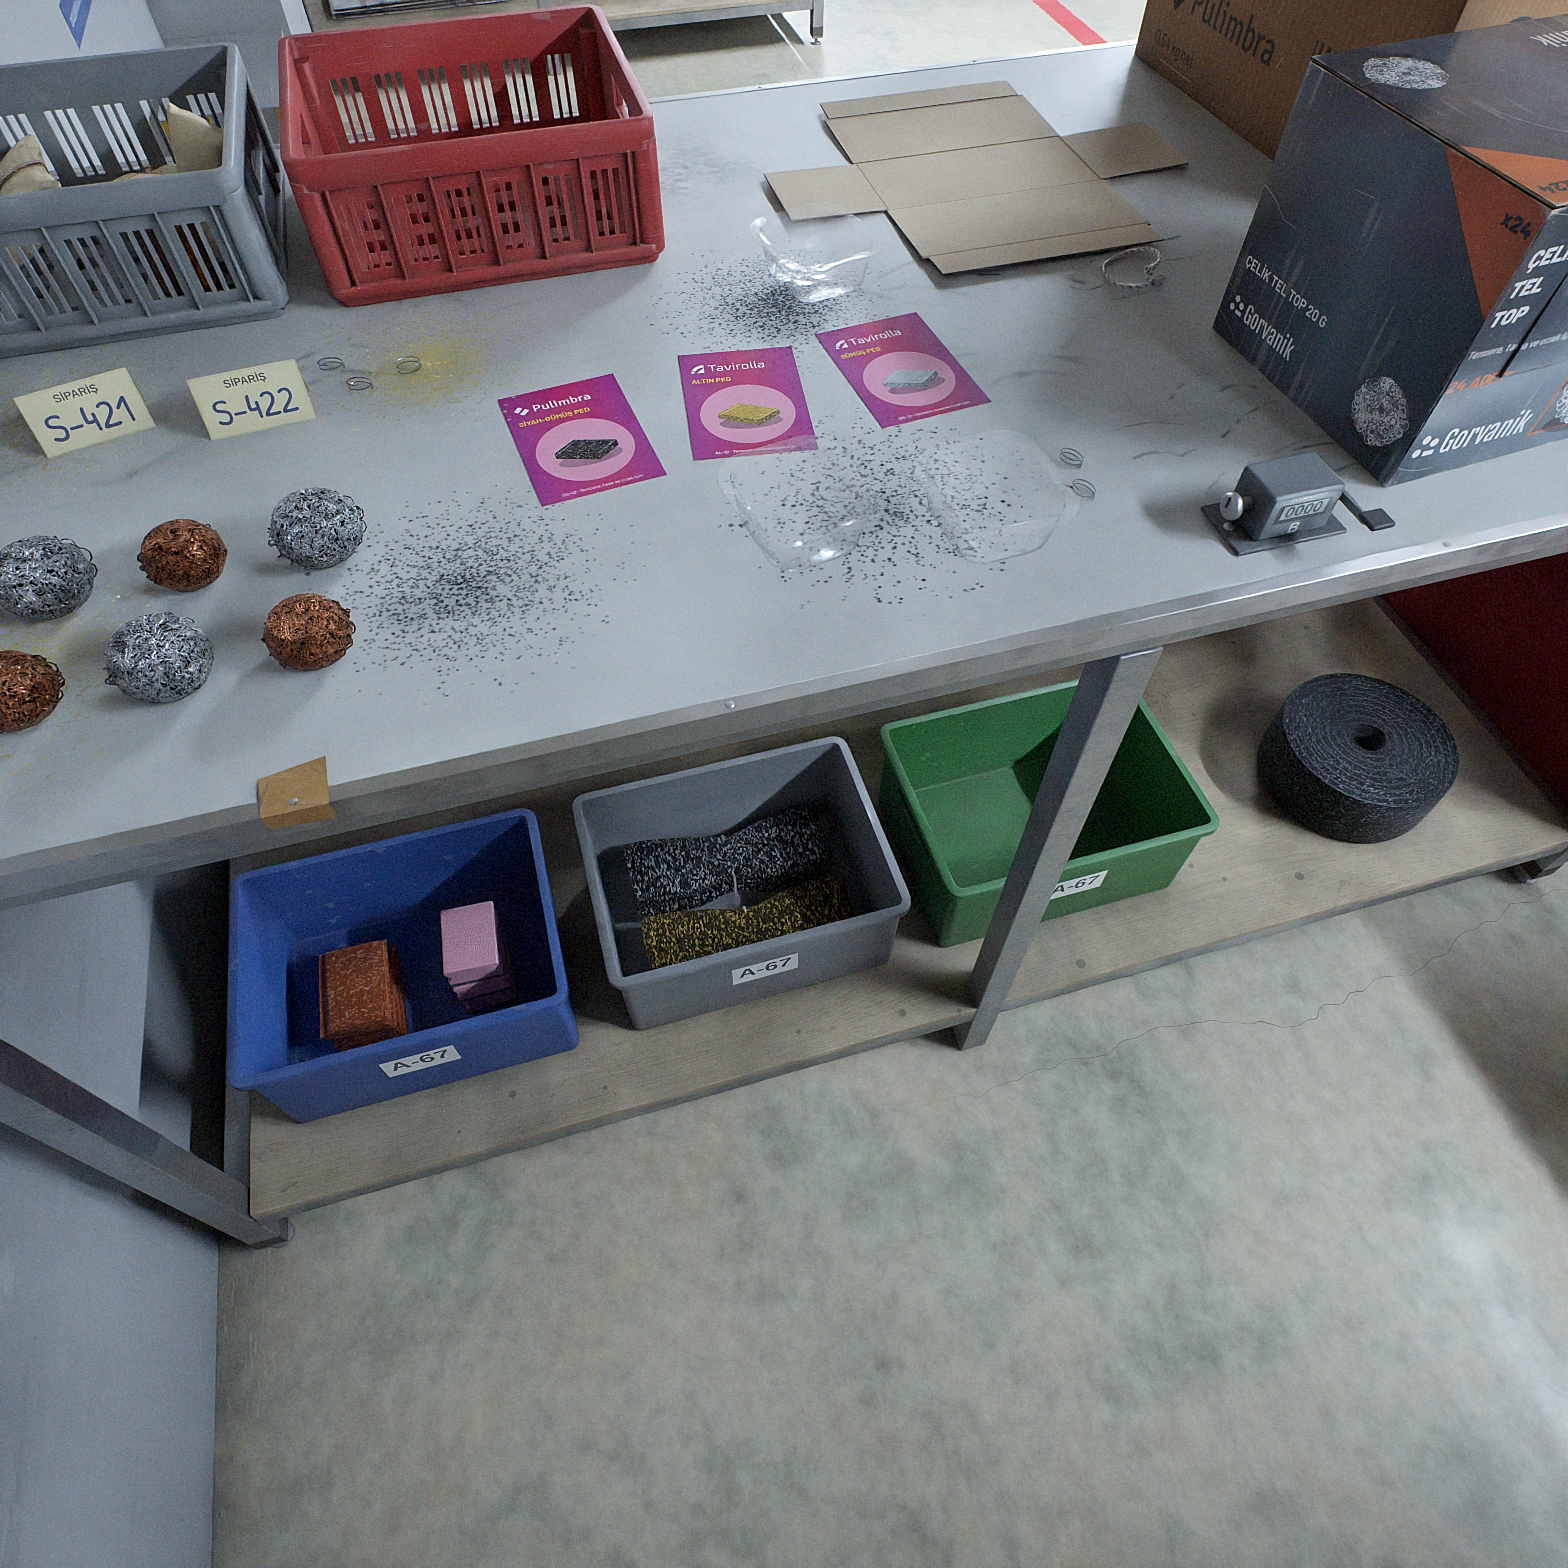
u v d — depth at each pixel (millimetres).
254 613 784
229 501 859
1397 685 1782
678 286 1054
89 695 736
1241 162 1215
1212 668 1804
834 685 743
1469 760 1689
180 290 999
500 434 912
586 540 832
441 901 1515
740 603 791
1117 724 922
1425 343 802
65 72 1042
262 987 1335
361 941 1489
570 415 927
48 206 884
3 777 695
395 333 1003
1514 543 845
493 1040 1302
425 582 804
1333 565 816
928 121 1266
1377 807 1513
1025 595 797
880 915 1319
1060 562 819
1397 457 854
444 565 815
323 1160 1315
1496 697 1789
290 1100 1274
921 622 780
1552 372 827
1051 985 1457
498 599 793
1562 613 1652
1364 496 866
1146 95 1321
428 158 936
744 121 1275
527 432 913
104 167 1114
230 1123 1357
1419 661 1814
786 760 1483
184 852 682
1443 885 1605
